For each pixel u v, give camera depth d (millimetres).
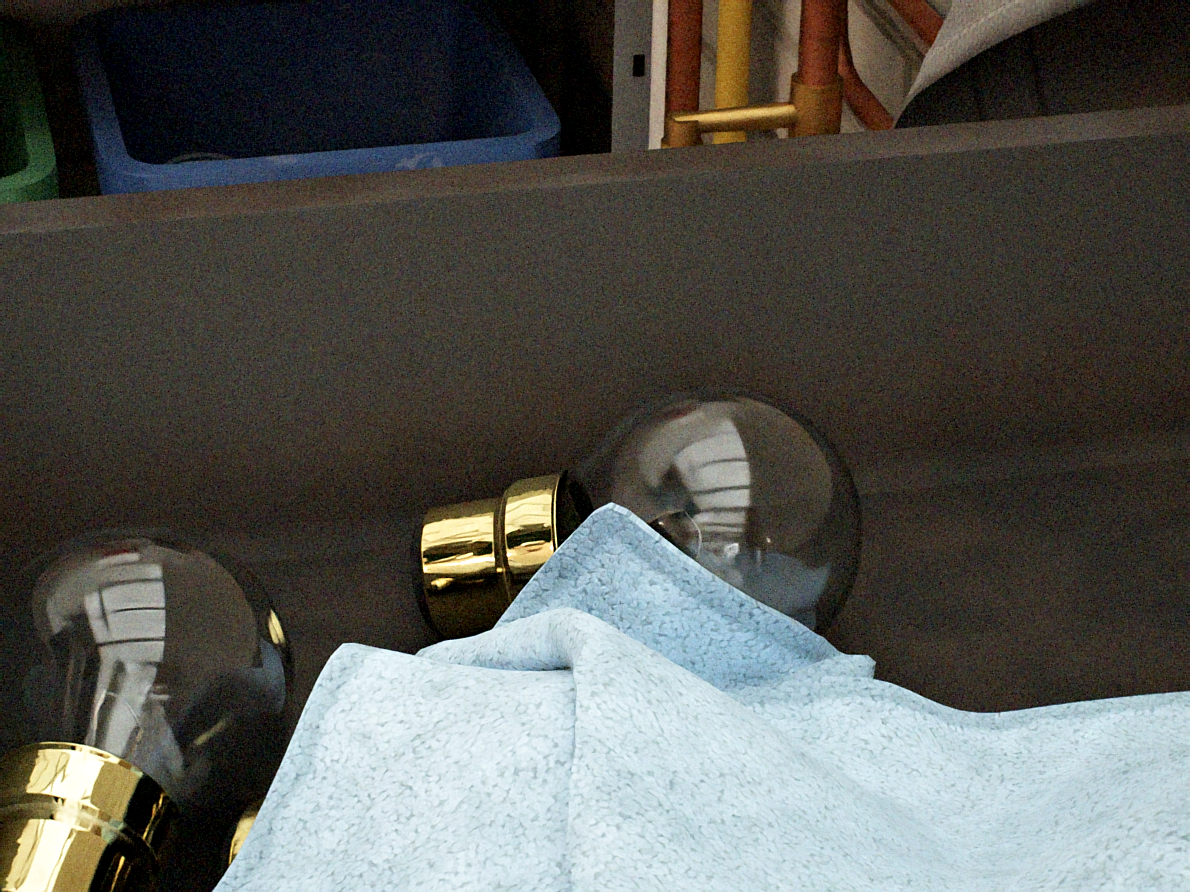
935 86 1017
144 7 2252
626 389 494
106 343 470
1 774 387
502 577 447
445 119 2318
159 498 480
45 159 1994
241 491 483
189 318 472
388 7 2286
